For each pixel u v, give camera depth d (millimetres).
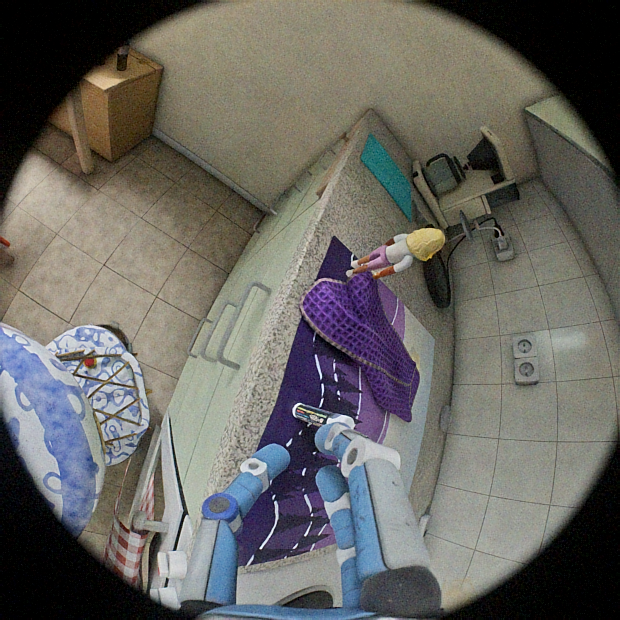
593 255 307
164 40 368
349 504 98
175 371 831
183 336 883
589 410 231
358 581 53
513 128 439
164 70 495
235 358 308
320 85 558
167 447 399
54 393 120
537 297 441
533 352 377
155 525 184
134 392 537
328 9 297
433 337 477
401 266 224
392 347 309
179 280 904
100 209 658
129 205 755
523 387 387
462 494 363
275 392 194
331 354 247
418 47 347
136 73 404
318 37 392
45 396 110
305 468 197
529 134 421
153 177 836
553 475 231
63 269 543
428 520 363
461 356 571
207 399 327
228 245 1098
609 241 218
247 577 126
